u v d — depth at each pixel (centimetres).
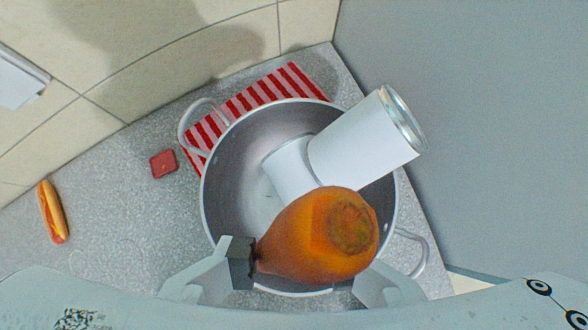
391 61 28.8
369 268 7.6
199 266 7.4
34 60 16.7
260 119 30.9
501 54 13.7
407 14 21.5
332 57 40.6
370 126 20.1
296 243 5.3
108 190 34.8
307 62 40.2
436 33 19.2
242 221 32.8
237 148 32.0
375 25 27.9
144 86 32.0
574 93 9.3
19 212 33.0
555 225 13.3
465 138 21.9
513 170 16.8
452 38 17.7
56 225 30.1
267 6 28.9
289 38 37.6
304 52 40.7
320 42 42.0
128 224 33.7
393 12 23.4
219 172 30.4
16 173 28.8
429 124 27.2
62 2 14.0
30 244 31.7
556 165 12.2
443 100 23.0
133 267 32.2
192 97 38.5
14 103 17.7
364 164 21.7
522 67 12.4
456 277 113.7
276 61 40.2
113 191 34.8
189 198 34.9
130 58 25.6
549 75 10.6
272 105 28.7
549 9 8.6
